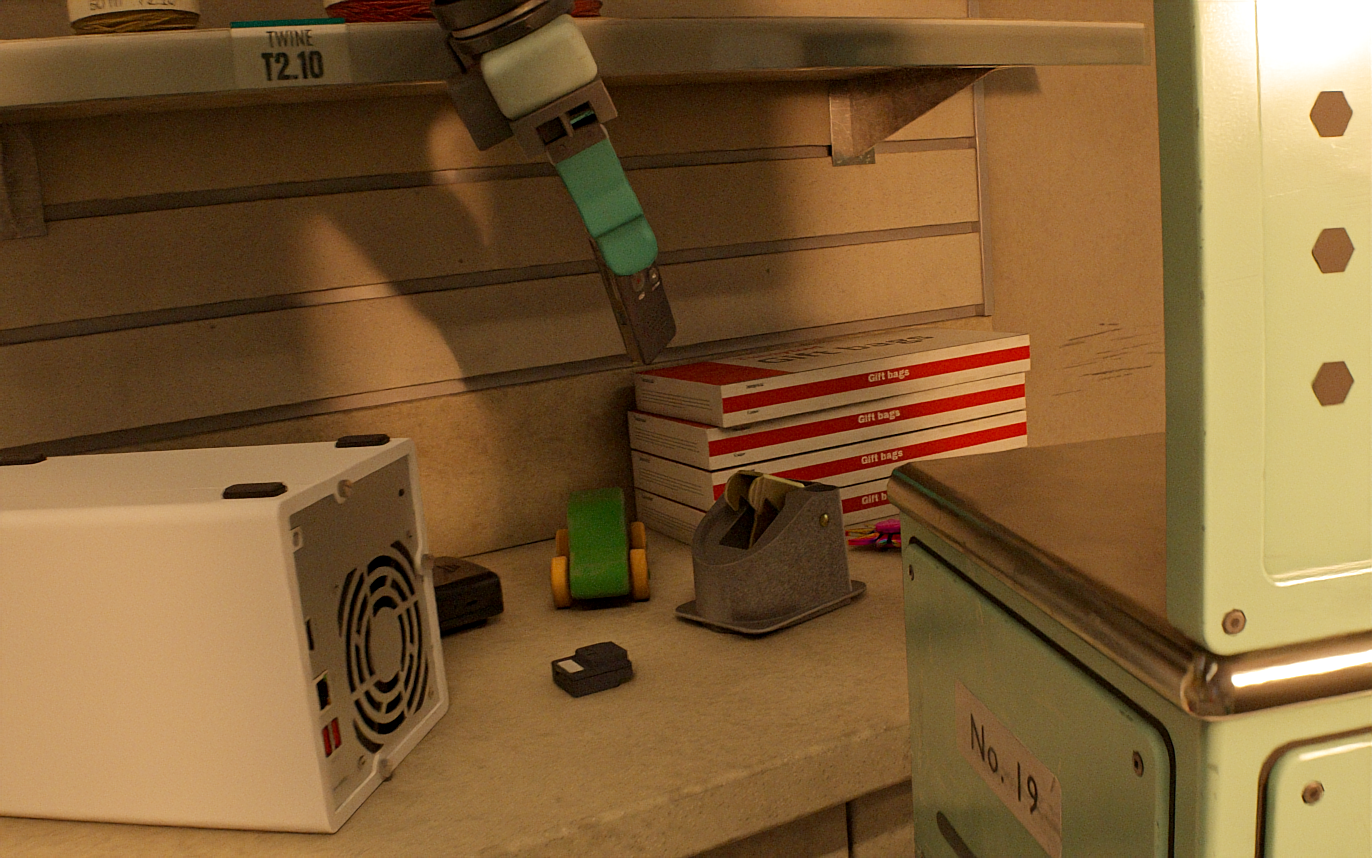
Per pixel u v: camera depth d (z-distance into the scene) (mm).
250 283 860
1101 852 292
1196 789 250
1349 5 220
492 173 944
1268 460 234
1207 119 217
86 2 668
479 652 748
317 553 533
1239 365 226
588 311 985
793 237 1066
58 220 795
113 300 818
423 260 917
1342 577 238
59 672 535
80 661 531
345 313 895
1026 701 330
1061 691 307
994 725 355
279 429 883
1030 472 402
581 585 795
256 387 872
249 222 854
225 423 875
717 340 1044
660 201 1002
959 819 396
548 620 797
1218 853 250
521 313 959
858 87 1058
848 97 1071
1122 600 278
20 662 538
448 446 945
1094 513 347
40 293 795
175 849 525
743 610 736
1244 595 235
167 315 846
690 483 924
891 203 1109
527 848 515
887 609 762
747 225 1043
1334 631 240
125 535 514
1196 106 216
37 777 550
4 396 793
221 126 836
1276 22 218
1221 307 223
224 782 530
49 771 548
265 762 524
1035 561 318
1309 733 248
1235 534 232
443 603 767
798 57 790
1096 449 427
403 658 615
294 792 524
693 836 554
